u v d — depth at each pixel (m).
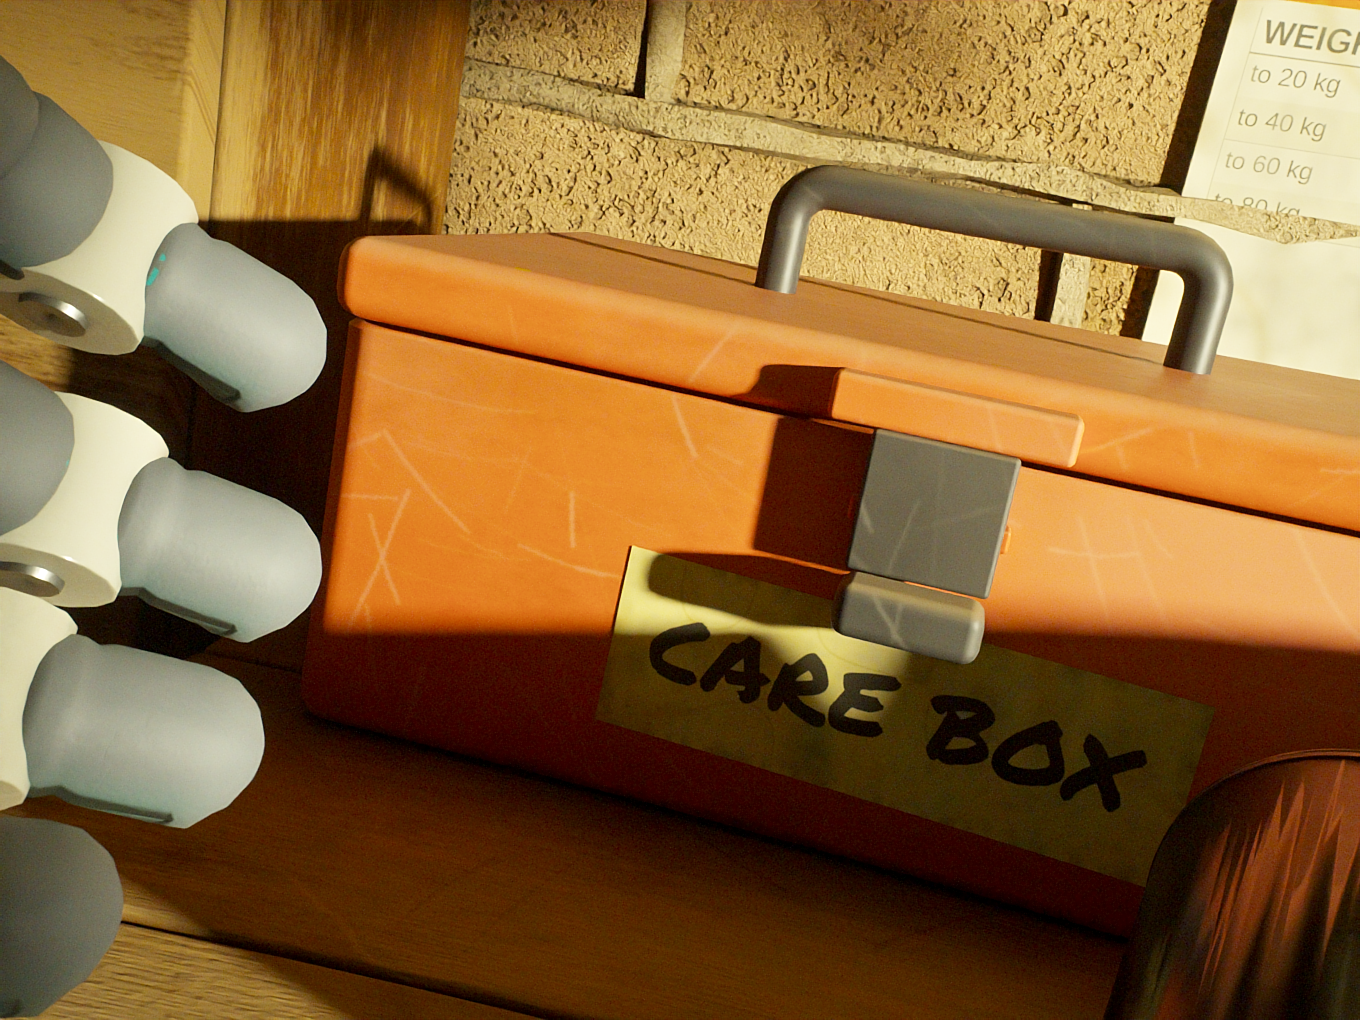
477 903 0.328
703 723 0.378
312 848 0.339
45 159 0.079
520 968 0.307
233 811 0.350
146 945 0.293
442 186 0.677
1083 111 0.647
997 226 0.437
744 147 0.663
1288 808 0.270
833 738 0.371
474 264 0.369
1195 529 0.343
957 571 0.344
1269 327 0.647
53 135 0.080
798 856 0.379
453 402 0.376
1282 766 0.289
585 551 0.376
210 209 0.463
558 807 0.381
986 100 0.651
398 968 0.300
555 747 0.388
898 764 0.369
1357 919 0.231
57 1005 0.272
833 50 0.656
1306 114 0.628
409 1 0.590
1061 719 0.358
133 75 0.435
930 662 0.362
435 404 0.377
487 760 0.395
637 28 0.664
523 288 0.365
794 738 0.373
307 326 0.092
